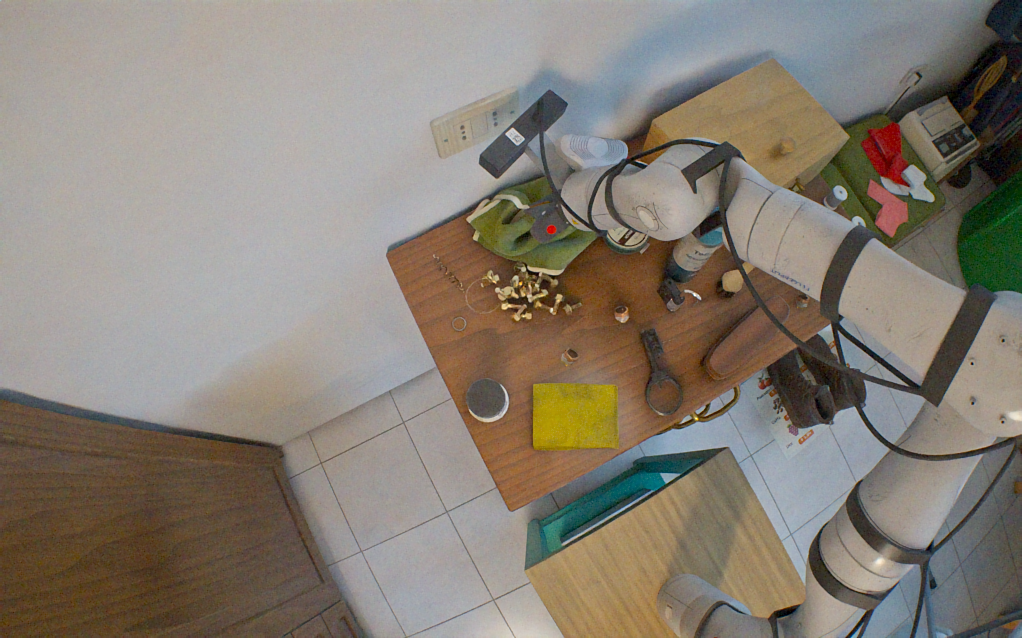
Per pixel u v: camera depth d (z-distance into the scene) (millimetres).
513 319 764
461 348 772
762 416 1572
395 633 1410
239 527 1055
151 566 691
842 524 373
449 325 782
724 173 397
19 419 524
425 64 510
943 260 1713
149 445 864
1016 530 1403
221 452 1147
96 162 367
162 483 850
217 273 638
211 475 1055
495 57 550
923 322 281
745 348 721
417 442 1569
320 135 526
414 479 1539
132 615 576
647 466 1346
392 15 427
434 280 801
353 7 396
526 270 803
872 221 1259
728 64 785
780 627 477
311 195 610
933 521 319
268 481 1324
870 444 1535
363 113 531
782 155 705
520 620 1422
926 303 279
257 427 1293
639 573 777
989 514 1434
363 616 1423
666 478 1530
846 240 327
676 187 419
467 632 1412
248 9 338
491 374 762
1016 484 1441
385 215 741
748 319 733
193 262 587
